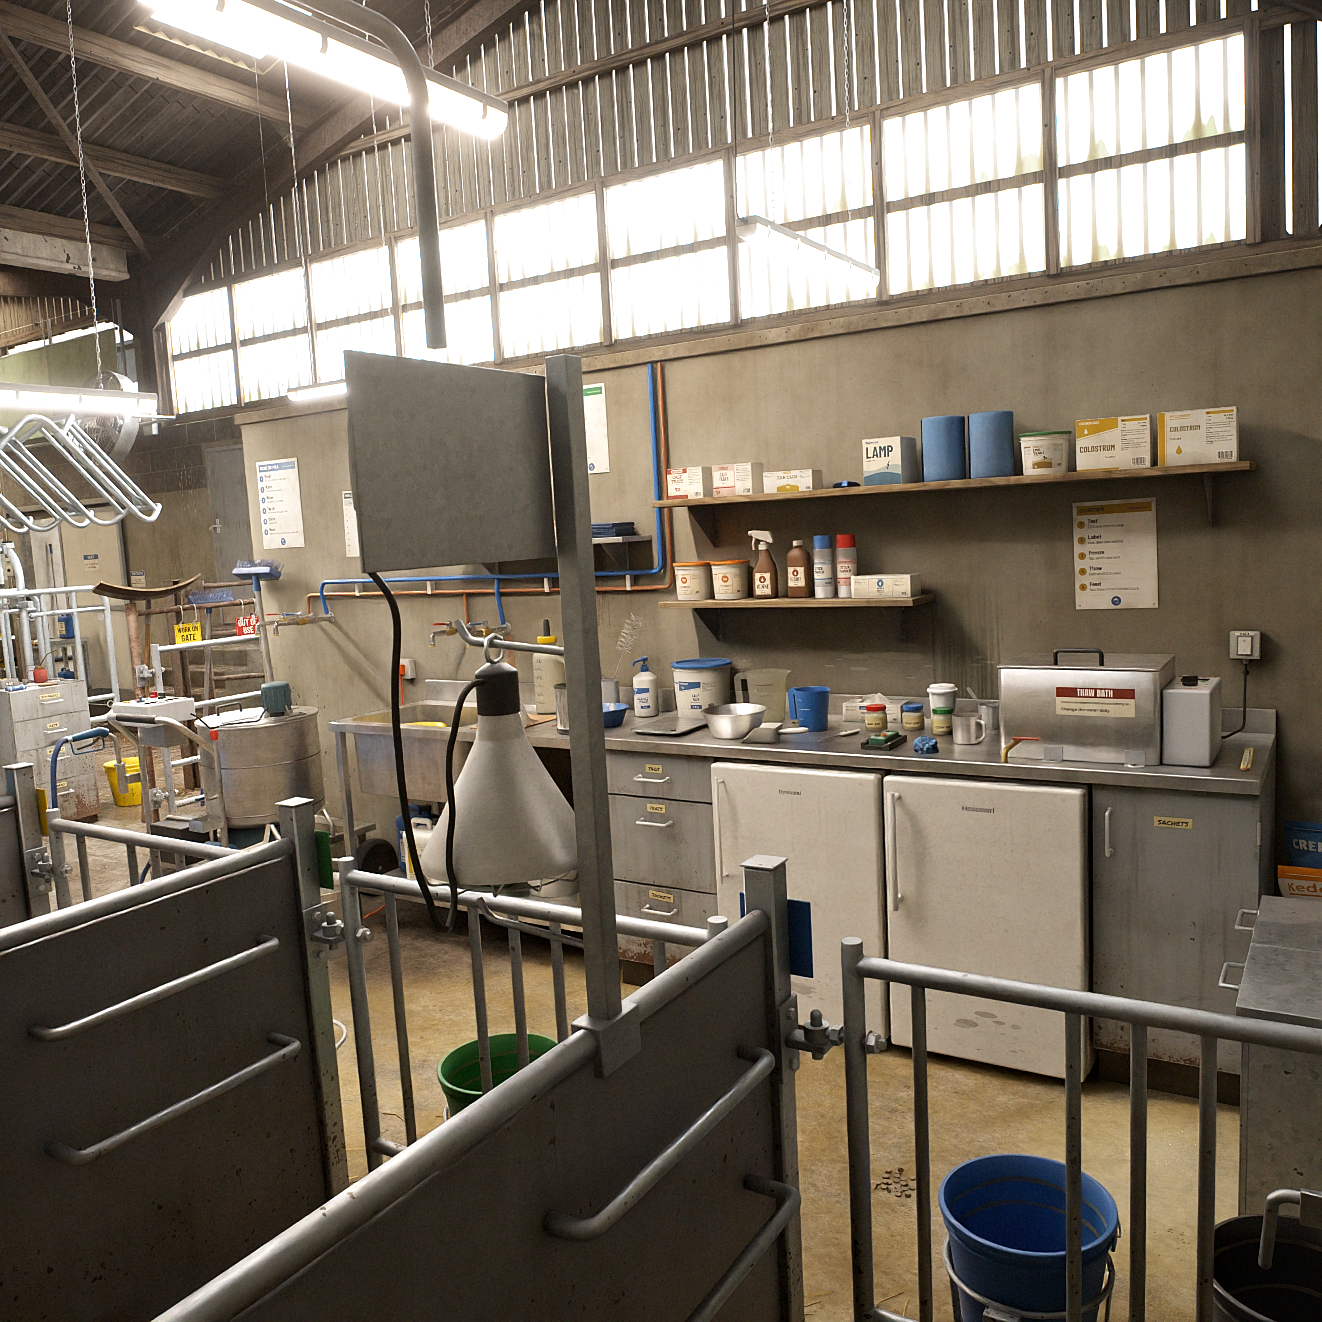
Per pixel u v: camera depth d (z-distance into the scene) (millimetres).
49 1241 1785
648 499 4219
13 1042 1736
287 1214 2193
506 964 4134
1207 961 2806
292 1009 2201
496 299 8966
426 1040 3536
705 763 3529
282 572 5374
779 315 7719
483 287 9083
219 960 2057
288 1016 2193
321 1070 2244
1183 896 2818
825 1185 2644
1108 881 2913
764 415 3921
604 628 4402
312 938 2209
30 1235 1758
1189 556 3253
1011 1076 3105
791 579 3809
